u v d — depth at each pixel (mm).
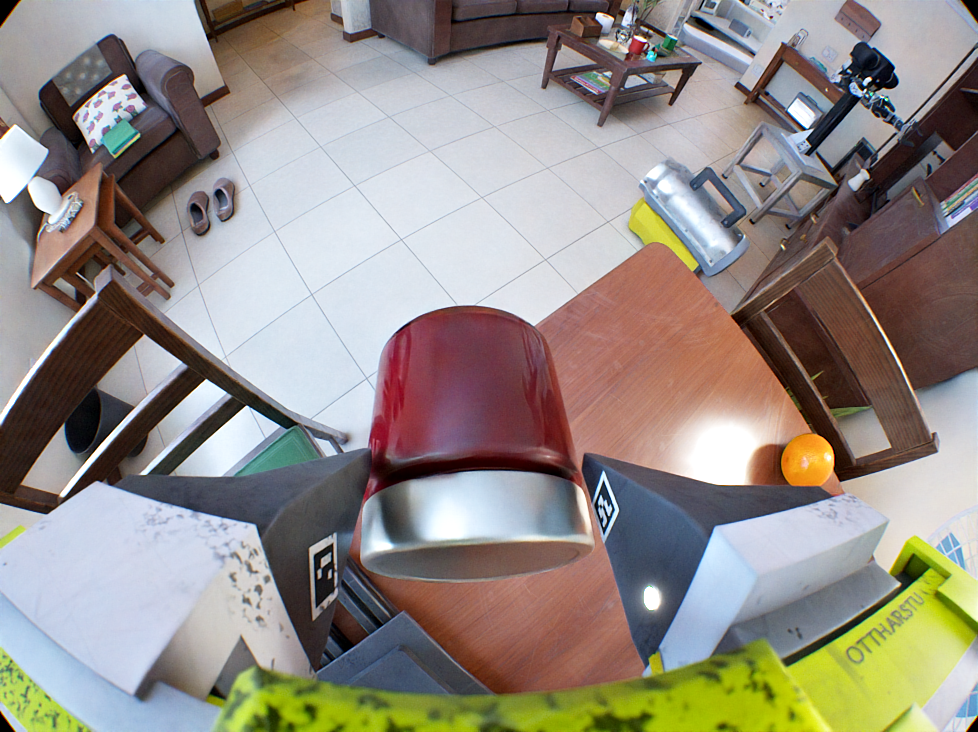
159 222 1236
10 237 546
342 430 1068
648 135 1777
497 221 1391
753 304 497
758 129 1370
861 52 609
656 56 1368
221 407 460
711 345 433
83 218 642
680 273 465
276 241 1258
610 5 1906
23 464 192
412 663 240
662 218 1332
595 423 380
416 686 232
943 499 313
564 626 307
